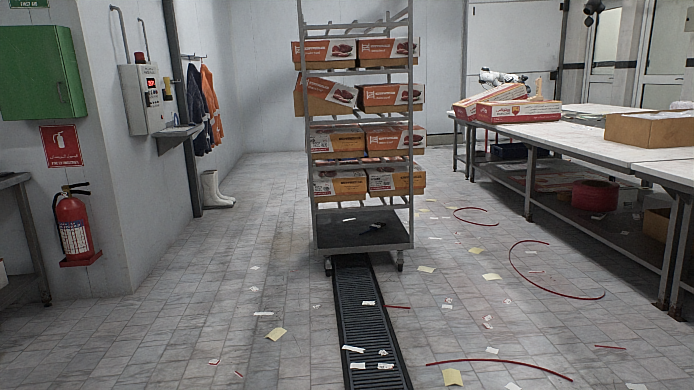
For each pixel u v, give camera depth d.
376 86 2.915
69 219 2.686
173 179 4.020
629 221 3.301
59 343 2.496
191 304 2.842
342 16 7.739
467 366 2.142
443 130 8.403
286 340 2.411
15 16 2.533
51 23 2.556
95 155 2.759
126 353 2.371
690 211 2.314
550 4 7.836
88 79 2.644
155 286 3.113
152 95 3.221
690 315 2.496
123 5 3.190
